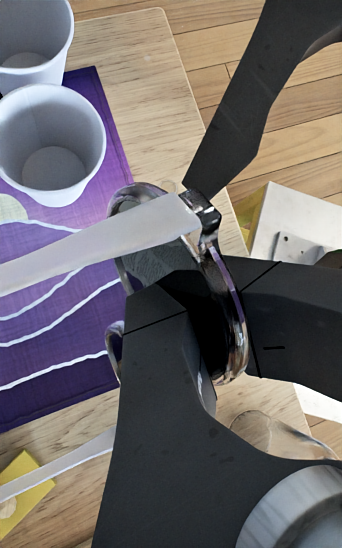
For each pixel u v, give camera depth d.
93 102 0.490
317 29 0.125
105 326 0.459
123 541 0.061
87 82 0.492
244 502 0.061
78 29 0.500
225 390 0.475
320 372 0.104
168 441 0.074
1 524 0.408
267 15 0.125
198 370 0.105
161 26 0.521
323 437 1.277
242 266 0.119
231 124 0.128
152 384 0.088
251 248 0.814
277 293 0.103
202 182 0.130
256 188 1.345
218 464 0.067
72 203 0.469
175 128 0.506
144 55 0.511
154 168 0.495
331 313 0.093
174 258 0.109
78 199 0.471
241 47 1.403
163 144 0.501
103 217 0.474
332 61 1.464
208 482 0.065
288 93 1.414
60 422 0.438
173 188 0.496
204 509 0.062
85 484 0.435
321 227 0.845
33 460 0.421
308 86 1.432
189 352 0.101
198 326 0.114
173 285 0.116
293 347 0.107
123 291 0.467
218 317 0.104
